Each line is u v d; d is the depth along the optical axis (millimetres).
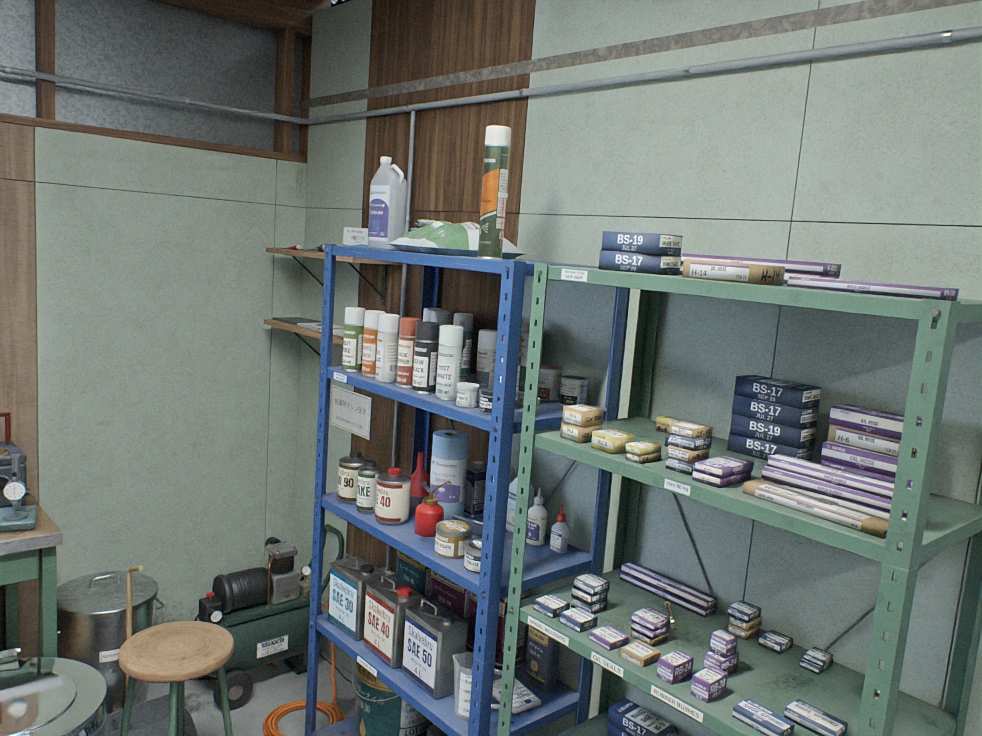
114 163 2975
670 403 2103
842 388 1758
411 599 2434
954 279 1581
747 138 1904
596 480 2308
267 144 3440
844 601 1776
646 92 2117
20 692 2037
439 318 2620
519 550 1913
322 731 2797
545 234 2418
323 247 3262
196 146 3161
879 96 1672
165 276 3162
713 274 1557
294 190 3464
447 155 2753
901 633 1269
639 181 2147
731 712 1547
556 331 2402
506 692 1971
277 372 3547
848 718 1556
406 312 2975
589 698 2366
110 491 3154
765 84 1864
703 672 1609
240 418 3467
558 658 2364
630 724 2105
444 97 2752
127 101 3050
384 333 2368
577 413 1809
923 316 1212
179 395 3275
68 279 2935
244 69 3324
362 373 2482
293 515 3716
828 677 1708
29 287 2857
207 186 3215
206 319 3299
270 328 3492
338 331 3090
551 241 2401
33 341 2892
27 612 3024
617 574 2175
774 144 1853
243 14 3200
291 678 3332
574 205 2326
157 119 3131
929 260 1614
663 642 1809
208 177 3212
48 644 2497
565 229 2356
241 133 3358
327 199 3366
